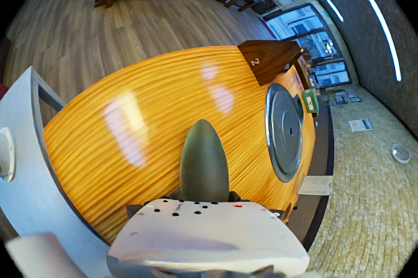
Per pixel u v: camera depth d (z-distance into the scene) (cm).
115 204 13.5
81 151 11.2
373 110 68.8
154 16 82.0
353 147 80.6
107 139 14.1
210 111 24.3
